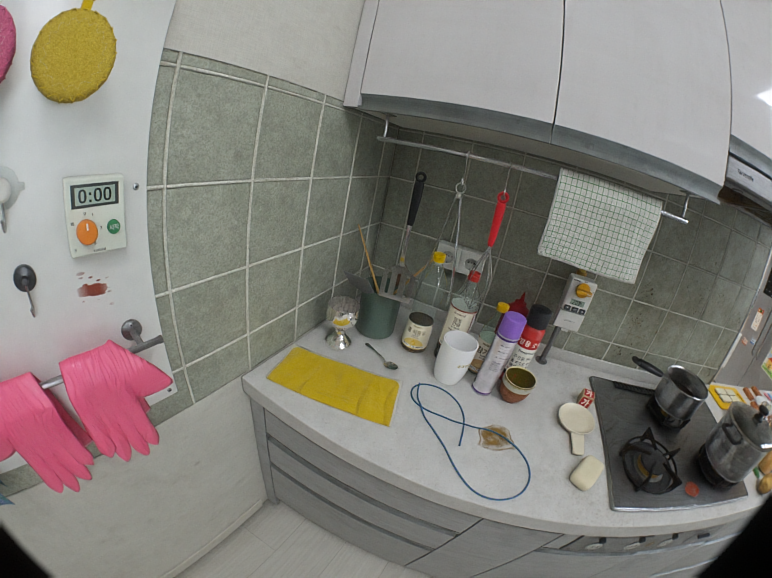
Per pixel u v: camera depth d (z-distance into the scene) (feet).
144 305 1.020
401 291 2.247
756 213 1.037
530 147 2.000
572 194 1.507
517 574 0.988
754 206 0.937
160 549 0.885
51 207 0.579
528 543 0.948
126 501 0.780
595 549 0.672
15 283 0.443
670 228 1.820
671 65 0.944
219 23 0.993
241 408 1.832
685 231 1.727
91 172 0.706
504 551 1.039
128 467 0.873
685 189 1.053
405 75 1.781
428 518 1.293
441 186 2.901
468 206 2.802
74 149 0.621
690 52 0.836
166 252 1.119
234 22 1.057
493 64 1.511
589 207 1.467
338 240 2.552
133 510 0.804
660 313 1.911
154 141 0.941
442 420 1.705
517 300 2.297
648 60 1.026
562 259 1.579
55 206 0.594
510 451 1.413
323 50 1.662
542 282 2.538
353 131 2.276
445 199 2.902
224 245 1.444
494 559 1.084
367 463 1.334
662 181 1.230
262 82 1.352
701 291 1.633
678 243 1.780
